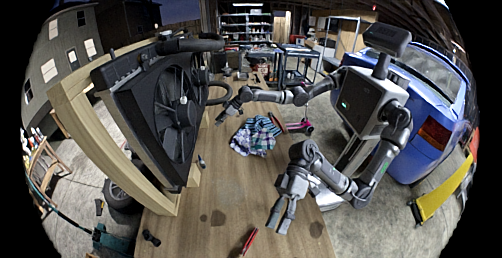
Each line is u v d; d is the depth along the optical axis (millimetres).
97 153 199
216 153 716
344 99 661
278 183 335
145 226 406
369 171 403
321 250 358
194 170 539
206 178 602
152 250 341
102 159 212
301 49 2763
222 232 427
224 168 646
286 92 732
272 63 4445
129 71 221
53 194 776
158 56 327
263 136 765
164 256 334
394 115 376
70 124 145
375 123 486
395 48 319
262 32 5808
